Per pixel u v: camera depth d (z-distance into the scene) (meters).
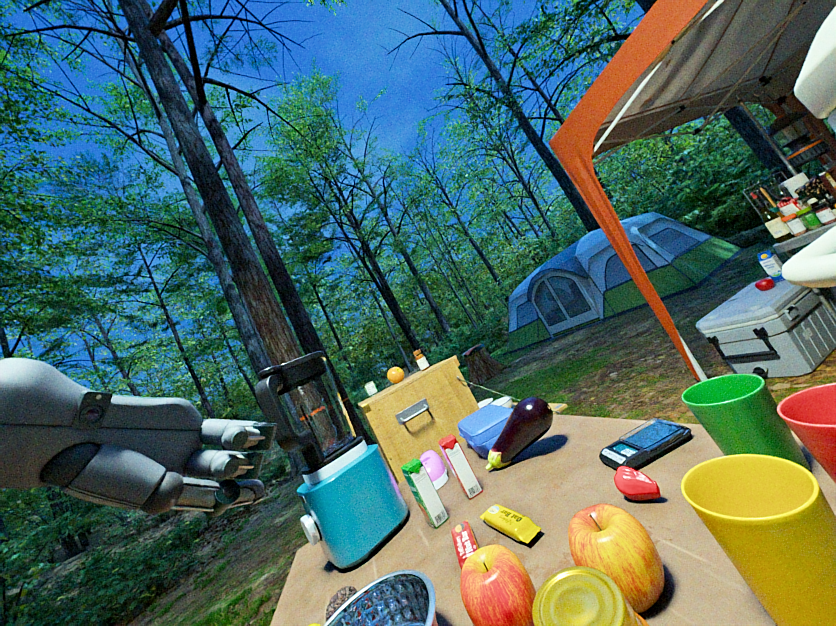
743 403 0.311
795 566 0.186
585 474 0.494
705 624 0.238
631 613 0.179
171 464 0.196
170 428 0.201
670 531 0.326
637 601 0.260
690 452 0.423
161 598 4.011
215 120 7.131
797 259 0.173
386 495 0.634
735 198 9.598
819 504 0.185
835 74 0.118
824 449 0.238
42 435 0.152
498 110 9.480
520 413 0.625
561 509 0.444
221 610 2.706
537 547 0.398
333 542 0.578
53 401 0.157
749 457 0.239
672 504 0.357
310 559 0.712
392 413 1.104
